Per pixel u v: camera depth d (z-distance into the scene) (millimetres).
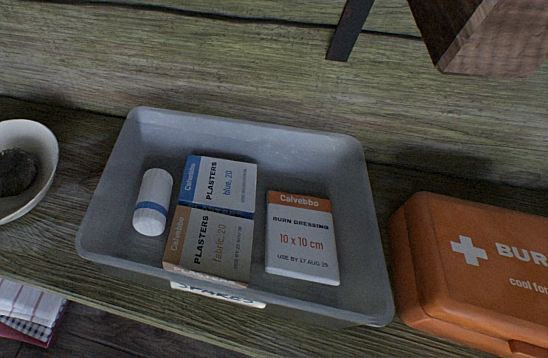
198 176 391
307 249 344
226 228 347
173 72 418
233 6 335
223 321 317
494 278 270
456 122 364
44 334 558
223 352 567
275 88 394
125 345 579
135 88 456
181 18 369
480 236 293
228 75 399
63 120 504
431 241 292
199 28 369
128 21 386
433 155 405
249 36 359
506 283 268
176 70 414
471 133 369
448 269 276
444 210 310
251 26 354
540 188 403
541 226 298
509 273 273
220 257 327
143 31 389
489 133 364
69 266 357
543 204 386
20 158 406
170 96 449
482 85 330
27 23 427
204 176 391
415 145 400
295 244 348
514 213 307
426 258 287
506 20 111
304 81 377
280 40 353
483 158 390
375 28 311
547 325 248
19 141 451
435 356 294
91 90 484
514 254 282
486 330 261
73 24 409
